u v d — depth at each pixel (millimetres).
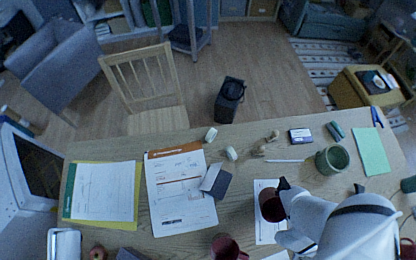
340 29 2072
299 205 279
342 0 2042
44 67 919
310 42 2222
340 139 646
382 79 1323
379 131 707
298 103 1679
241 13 2290
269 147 652
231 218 525
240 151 640
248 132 679
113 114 1531
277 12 2277
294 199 318
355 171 608
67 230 407
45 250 549
